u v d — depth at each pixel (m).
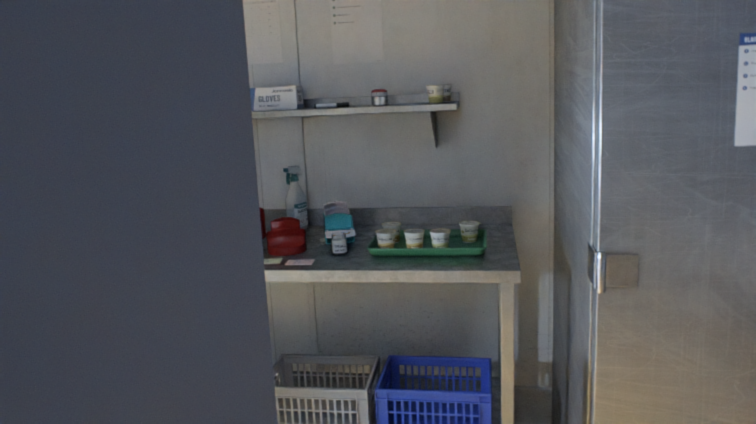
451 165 2.629
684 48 1.434
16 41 0.216
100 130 0.266
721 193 1.481
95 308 0.260
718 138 1.459
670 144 1.479
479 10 2.493
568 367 2.112
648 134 1.483
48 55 0.233
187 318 0.344
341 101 2.641
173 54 0.333
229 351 0.401
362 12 2.566
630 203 1.520
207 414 0.366
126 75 0.287
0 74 0.209
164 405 0.316
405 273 1.998
